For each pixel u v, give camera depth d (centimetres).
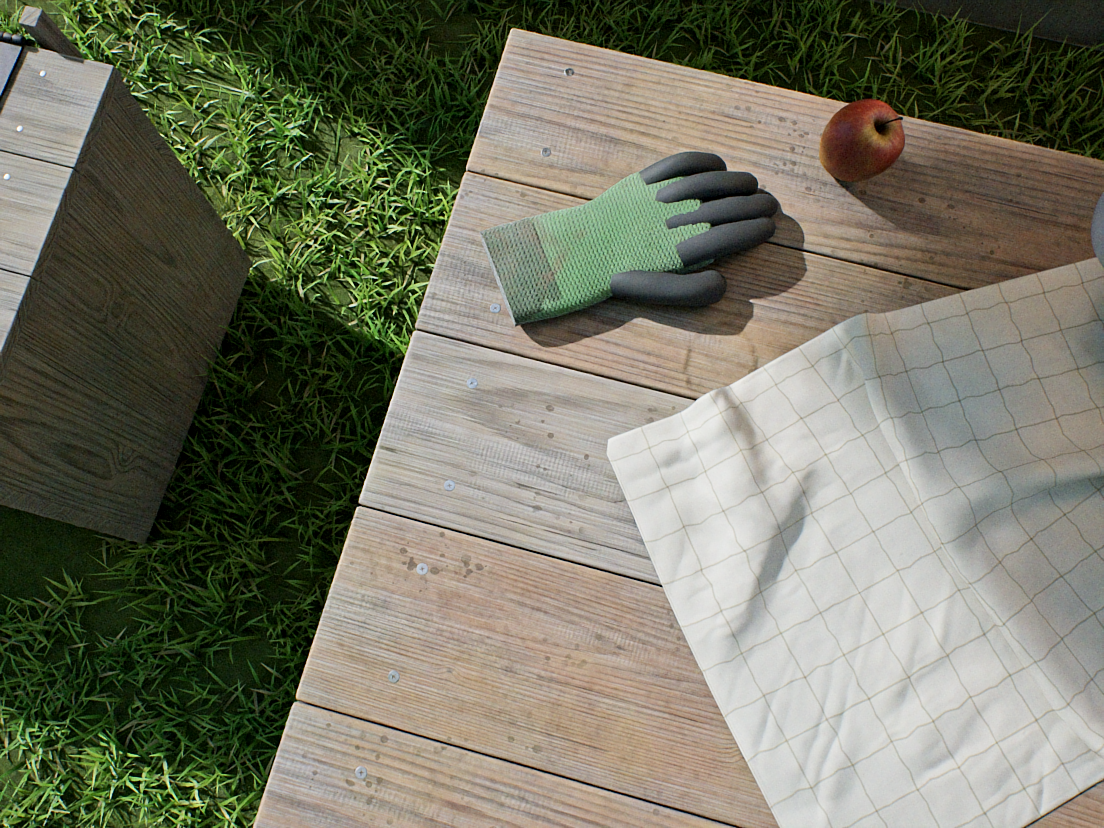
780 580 65.0
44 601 138.0
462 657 64.0
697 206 70.0
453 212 73.2
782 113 75.3
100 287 107.2
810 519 66.1
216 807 130.2
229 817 128.9
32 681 131.8
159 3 164.2
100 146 100.2
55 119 96.9
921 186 73.5
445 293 71.3
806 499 66.3
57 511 110.5
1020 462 66.1
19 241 94.2
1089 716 61.2
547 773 62.3
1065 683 62.0
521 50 77.1
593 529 66.3
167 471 137.0
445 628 64.6
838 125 69.0
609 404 68.8
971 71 160.4
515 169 74.1
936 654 63.6
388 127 159.1
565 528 66.4
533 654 64.0
